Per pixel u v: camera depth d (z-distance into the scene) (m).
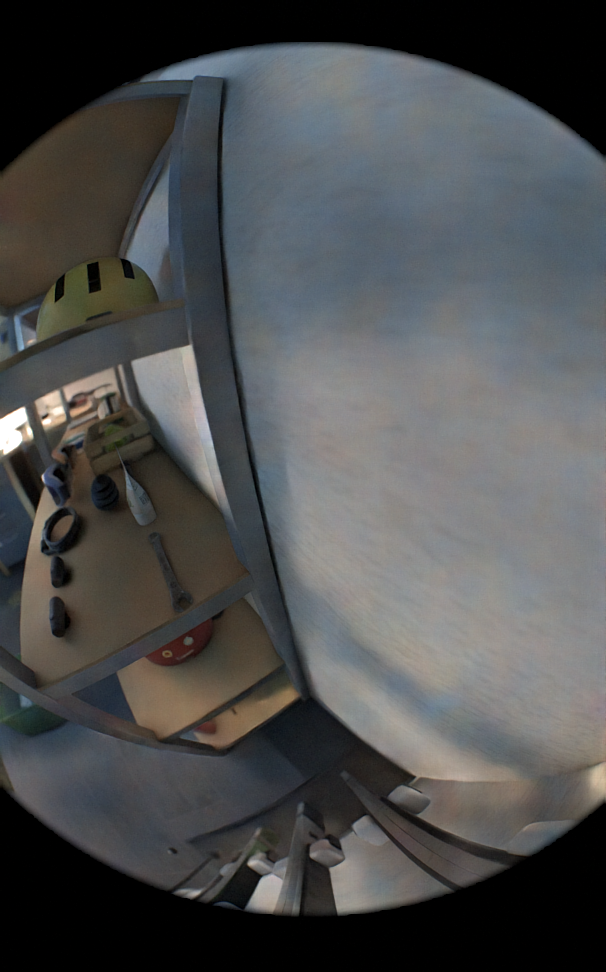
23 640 0.188
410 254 0.084
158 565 0.349
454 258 0.072
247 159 0.098
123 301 0.189
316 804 0.427
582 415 0.062
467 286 0.075
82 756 0.381
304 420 0.190
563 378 0.063
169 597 0.302
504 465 0.097
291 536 0.289
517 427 0.086
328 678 0.486
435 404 0.112
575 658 0.079
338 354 0.141
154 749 0.556
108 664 0.221
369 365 0.130
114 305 0.182
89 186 0.124
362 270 0.105
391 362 0.120
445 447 0.117
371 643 0.258
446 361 0.099
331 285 0.122
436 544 0.144
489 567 0.119
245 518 0.300
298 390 0.181
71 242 0.264
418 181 0.058
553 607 0.091
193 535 0.404
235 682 0.487
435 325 0.095
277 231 0.125
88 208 0.183
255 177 0.106
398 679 0.250
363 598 0.230
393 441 0.140
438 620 0.165
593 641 0.069
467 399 0.099
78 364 0.134
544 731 0.096
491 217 0.050
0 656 0.106
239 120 0.068
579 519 0.074
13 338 0.402
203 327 0.189
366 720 0.462
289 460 0.227
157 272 0.303
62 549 0.354
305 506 0.239
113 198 0.197
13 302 0.325
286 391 0.191
